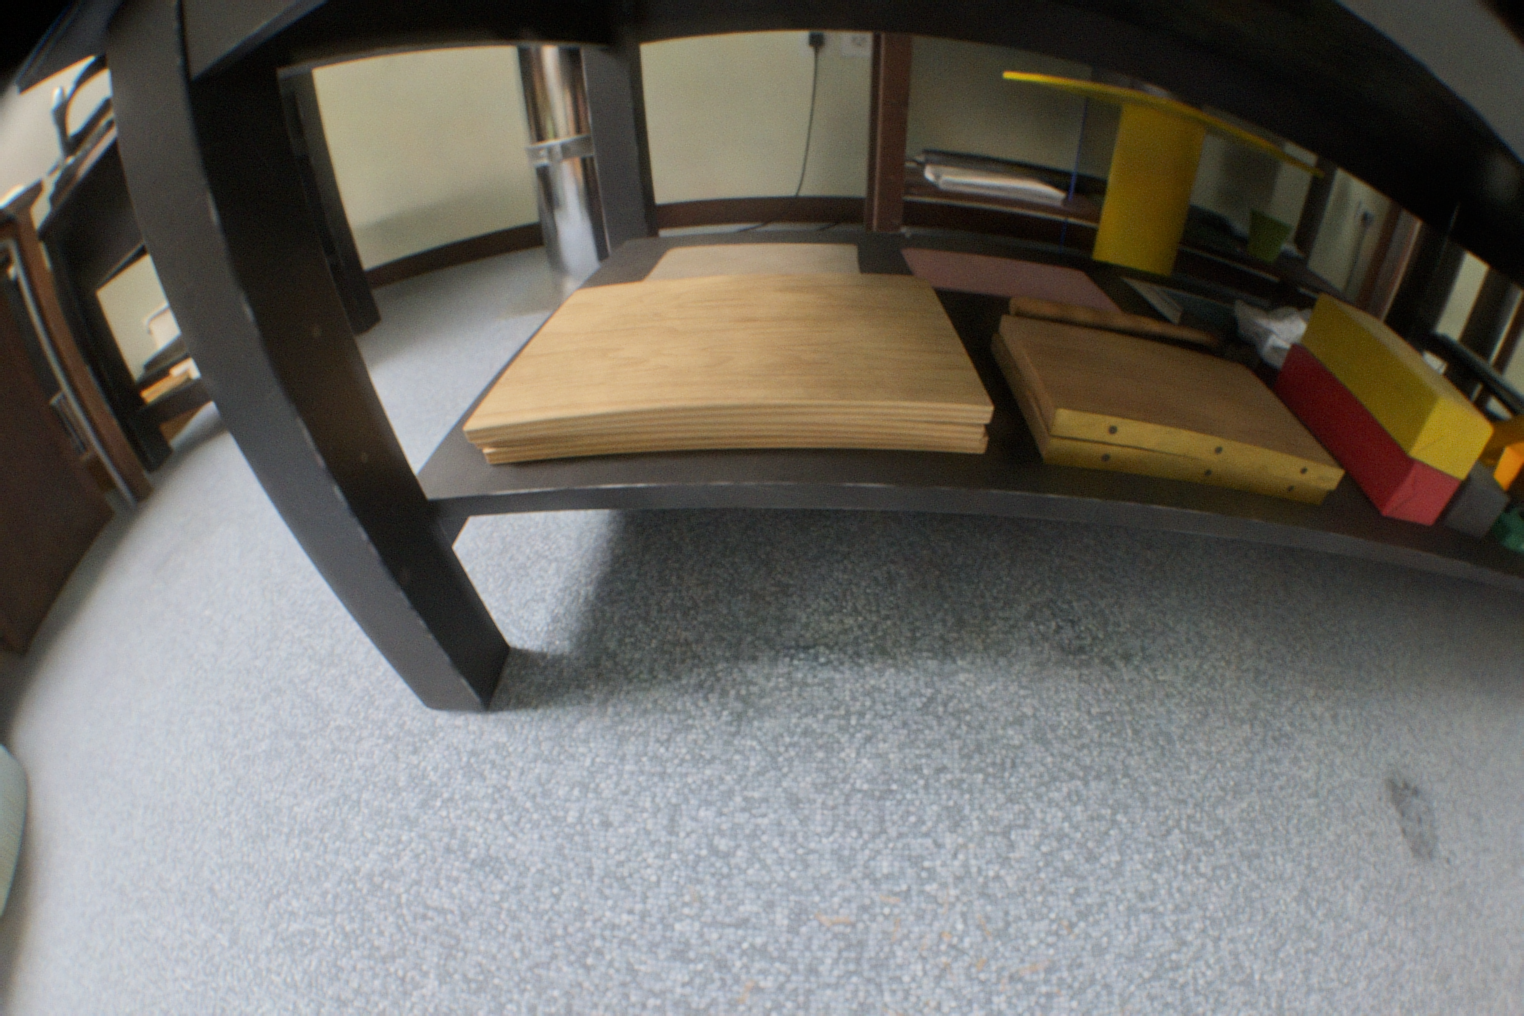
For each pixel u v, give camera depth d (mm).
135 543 606
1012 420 378
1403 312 635
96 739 367
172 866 305
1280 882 331
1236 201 1075
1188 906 329
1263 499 341
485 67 860
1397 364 291
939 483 330
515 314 940
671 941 326
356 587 303
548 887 342
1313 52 221
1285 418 356
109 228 320
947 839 367
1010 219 1252
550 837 363
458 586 374
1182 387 364
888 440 345
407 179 1067
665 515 556
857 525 546
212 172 99
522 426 320
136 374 1245
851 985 312
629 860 356
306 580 515
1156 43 429
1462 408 249
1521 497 446
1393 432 312
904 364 350
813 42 893
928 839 367
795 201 1251
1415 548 326
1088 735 412
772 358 353
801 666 449
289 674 438
